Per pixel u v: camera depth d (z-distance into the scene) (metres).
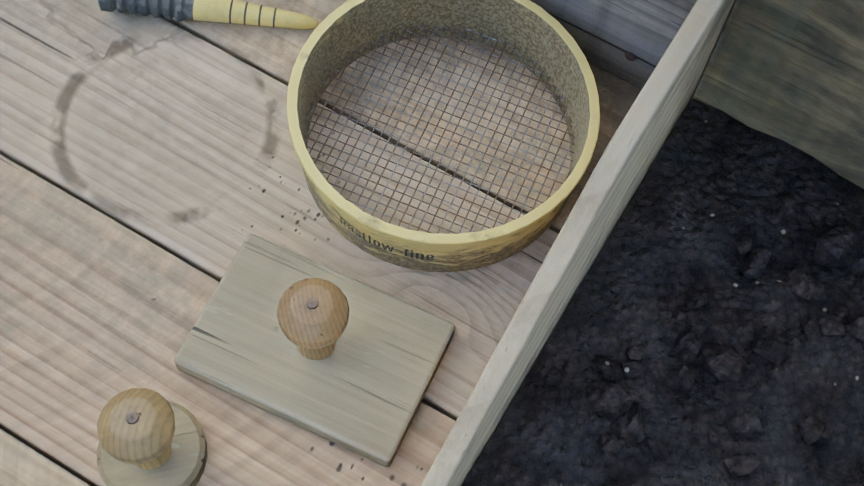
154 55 0.838
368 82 0.822
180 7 0.832
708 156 0.761
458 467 0.590
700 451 0.680
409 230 0.726
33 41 0.838
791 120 0.748
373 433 0.712
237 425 0.727
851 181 0.765
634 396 0.693
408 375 0.729
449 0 0.822
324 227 0.787
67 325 0.750
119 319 0.753
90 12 0.850
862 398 0.701
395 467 0.721
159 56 0.837
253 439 0.724
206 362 0.727
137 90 0.825
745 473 0.672
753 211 0.747
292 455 0.721
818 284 0.730
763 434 0.690
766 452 0.684
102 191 0.791
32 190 0.789
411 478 0.718
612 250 0.733
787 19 0.680
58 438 0.719
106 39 0.841
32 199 0.786
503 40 0.841
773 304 0.716
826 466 0.686
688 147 0.762
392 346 0.736
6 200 0.785
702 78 0.761
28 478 0.708
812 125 0.741
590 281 0.721
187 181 0.797
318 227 0.786
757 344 0.703
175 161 0.803
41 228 0.777
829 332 0.709
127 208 0.786
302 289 0.686
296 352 0.732
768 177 0.757
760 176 0.757
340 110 0.827
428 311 0.765
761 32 0.700
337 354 0.733
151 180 0.796
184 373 0.740
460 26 0.844
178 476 0.696
